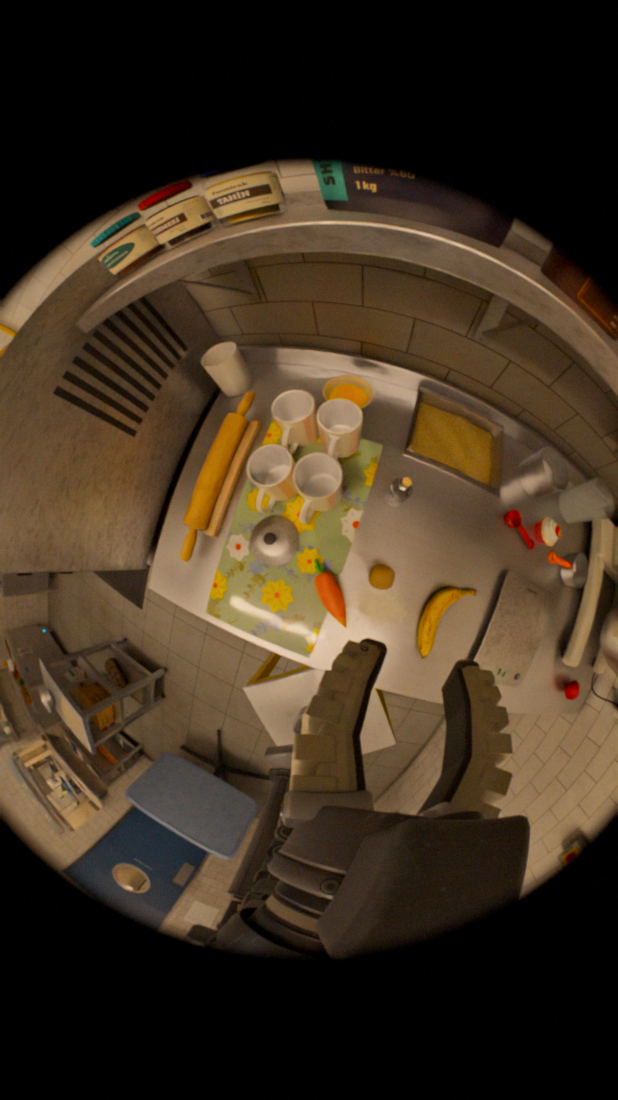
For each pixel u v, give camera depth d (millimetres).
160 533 563
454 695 77
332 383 422
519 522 373
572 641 317
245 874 120
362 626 445
